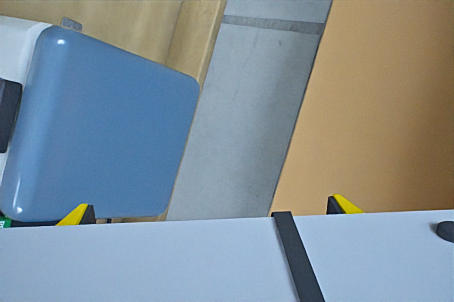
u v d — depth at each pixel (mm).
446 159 282
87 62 342
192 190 570
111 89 368
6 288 70
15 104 331
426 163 287
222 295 68
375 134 307
